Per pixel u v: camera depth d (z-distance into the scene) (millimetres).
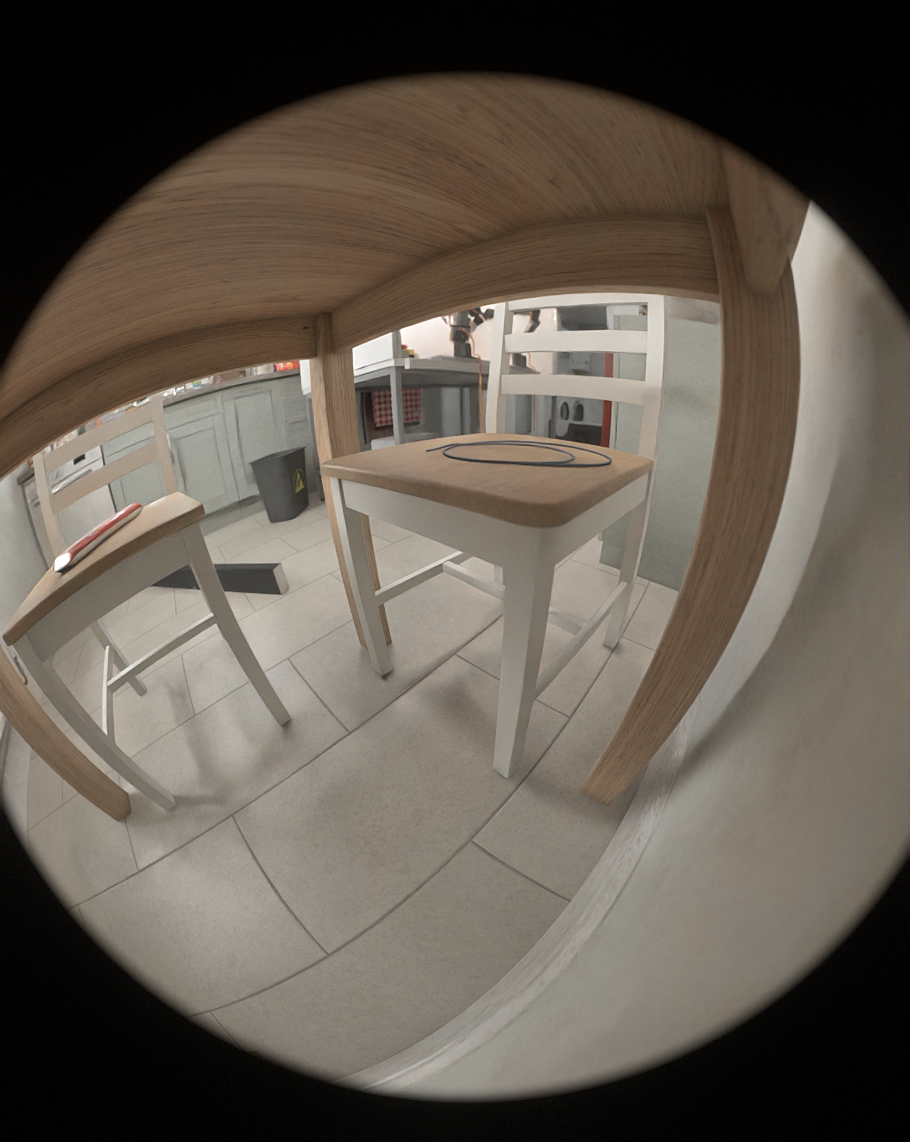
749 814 103
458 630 805
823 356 92
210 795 371
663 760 368
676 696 259
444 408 2613
